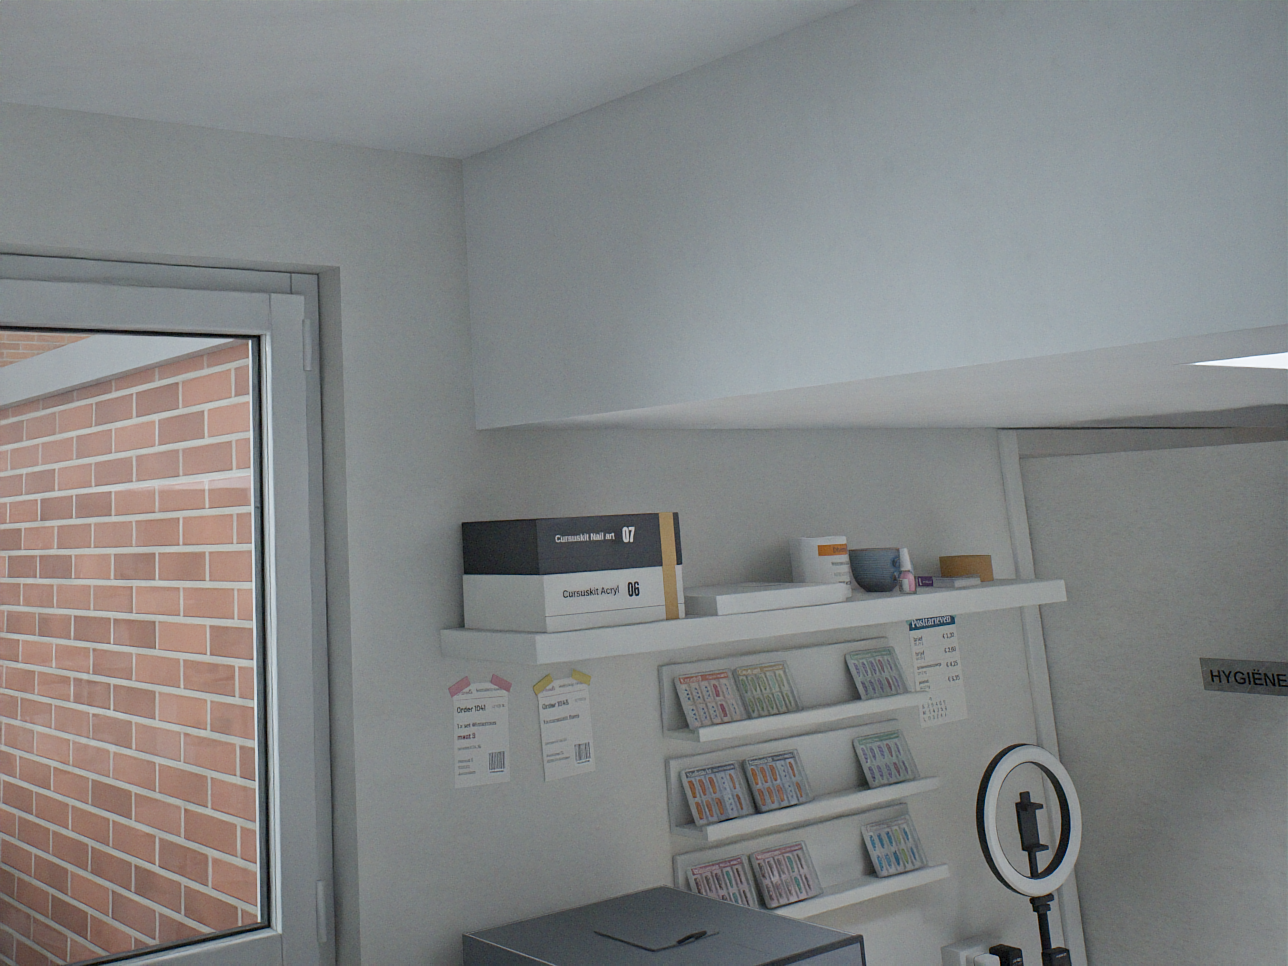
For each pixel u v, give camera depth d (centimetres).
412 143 232.7
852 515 280.8
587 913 215.7
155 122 213.0
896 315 168.0
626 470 250.5
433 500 226.6
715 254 193.1
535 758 227.1
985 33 161.6
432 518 225.7
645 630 214.5
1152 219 143.6
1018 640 301.7
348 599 214.9
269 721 210.7
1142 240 144.3
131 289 209.8
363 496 219.5
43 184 201.0
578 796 230.2
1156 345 146.8
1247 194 136.2
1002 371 169.4
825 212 178.2
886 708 262.0
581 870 227.6
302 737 210.1
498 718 224.6
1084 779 295.2
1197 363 172.6
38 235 199.0
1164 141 143.3
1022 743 269.7
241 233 217.2
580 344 214.5
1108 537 295.2
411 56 189.1
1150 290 143.1
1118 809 288.5
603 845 231.0
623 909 217.0
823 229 178.2
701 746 246.9
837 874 256.8
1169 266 141.8
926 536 292.0
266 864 206.6
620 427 246.4
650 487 252.8
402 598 219.6
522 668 229.4
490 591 217.2
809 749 259.4
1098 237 148.2
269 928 204.6
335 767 213.6
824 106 179.9
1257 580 269.5
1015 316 155.2
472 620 220.1
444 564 225.2
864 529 281.9
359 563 216.7
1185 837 276.8
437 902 212.0
